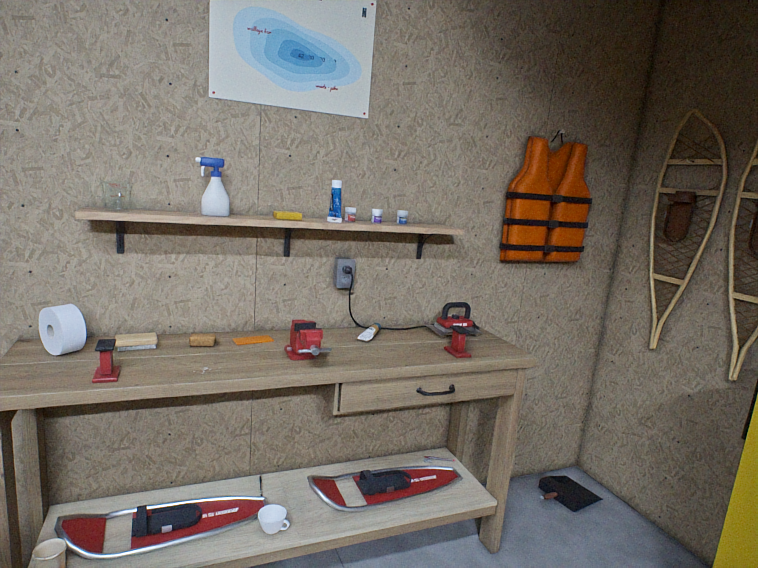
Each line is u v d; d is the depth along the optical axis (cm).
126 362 147.6
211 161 159.9
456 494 198.9
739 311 194.2
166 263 170.4
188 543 161.3
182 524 164.7
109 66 151.6
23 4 140.7
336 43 174.7
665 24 222.8
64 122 150.5
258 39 165.1
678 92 217.2
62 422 169.4
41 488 163.1
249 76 166.6
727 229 198.3
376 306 204.4
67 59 147.3
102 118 154.0
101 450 176.3
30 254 154.9
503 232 217.2
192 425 186.6
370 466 213.1
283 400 198.3
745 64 191.8
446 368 169.3
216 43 160.7
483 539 206.2
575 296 244.4
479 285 221.4
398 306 208.3
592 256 242.7
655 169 227.8
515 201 210.7
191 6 156.1
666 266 222.9
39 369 137.9
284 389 197.4
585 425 267.2
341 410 160.0
